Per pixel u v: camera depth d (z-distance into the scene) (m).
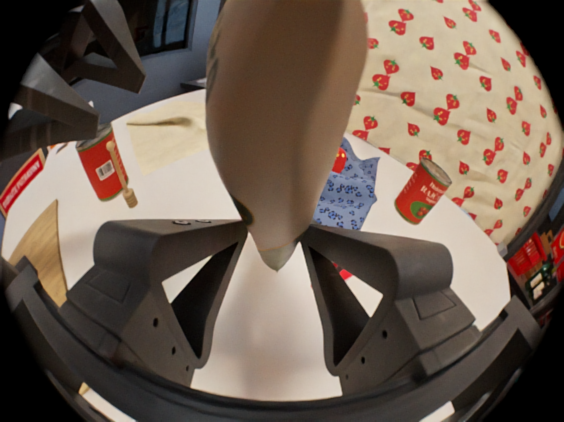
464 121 0.289
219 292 0.064
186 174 0.290
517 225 0.239
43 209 0.148
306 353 0.148
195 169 0.302
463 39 0.138
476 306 0.185
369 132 0.511
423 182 0.254
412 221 0.299
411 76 0.325
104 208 0.208
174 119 0.386
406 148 0.458
